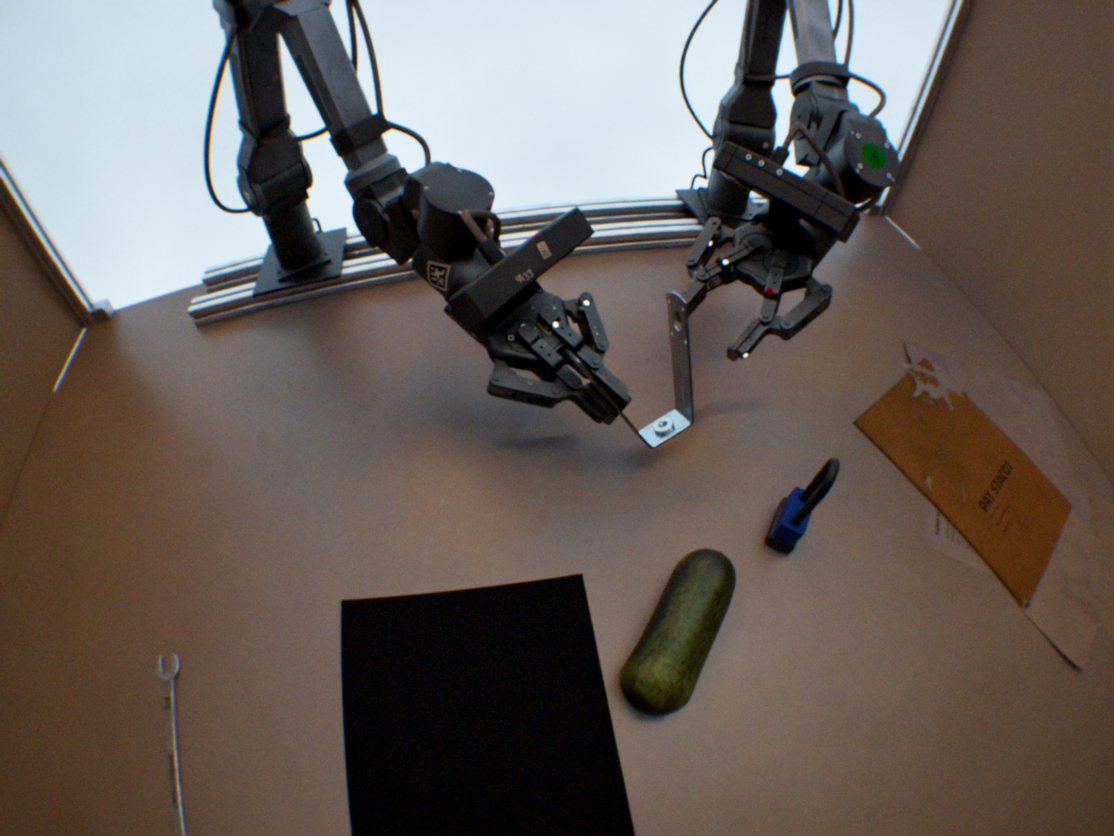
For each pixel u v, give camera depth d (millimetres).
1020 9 424
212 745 304
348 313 608
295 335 583
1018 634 370
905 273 733
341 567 411
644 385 548
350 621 383
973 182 632
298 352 565
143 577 383
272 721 325
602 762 327
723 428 517
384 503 452
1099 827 241
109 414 499
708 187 747
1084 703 316
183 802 271
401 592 402
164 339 581
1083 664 334
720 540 441
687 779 318
